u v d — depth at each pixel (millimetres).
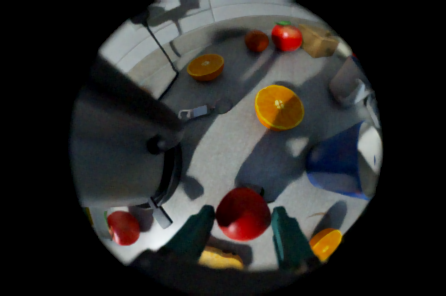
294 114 123
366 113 121
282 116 126
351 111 133
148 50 177
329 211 108
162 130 70
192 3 107
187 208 148
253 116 164
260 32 146
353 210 91
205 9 135
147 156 107
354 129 53
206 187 152
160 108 60
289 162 141
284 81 170
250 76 183
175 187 151
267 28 215
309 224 112
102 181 53
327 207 111
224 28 195
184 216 146
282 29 131
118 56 134
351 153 51
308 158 127
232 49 211
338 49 144
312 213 116
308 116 150
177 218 146
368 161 56
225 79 189
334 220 100
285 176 138
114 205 72
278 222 68
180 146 168
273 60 186
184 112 185
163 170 133
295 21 178
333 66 162
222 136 165
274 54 190
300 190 129
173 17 127
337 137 78
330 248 65
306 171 129
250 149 154
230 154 157
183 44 202
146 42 154
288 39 142
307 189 127
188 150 168
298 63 177
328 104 147
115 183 67
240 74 187
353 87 87
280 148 148
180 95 197
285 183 136
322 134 139
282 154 145
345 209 99
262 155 150
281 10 150
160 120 62
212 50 221
